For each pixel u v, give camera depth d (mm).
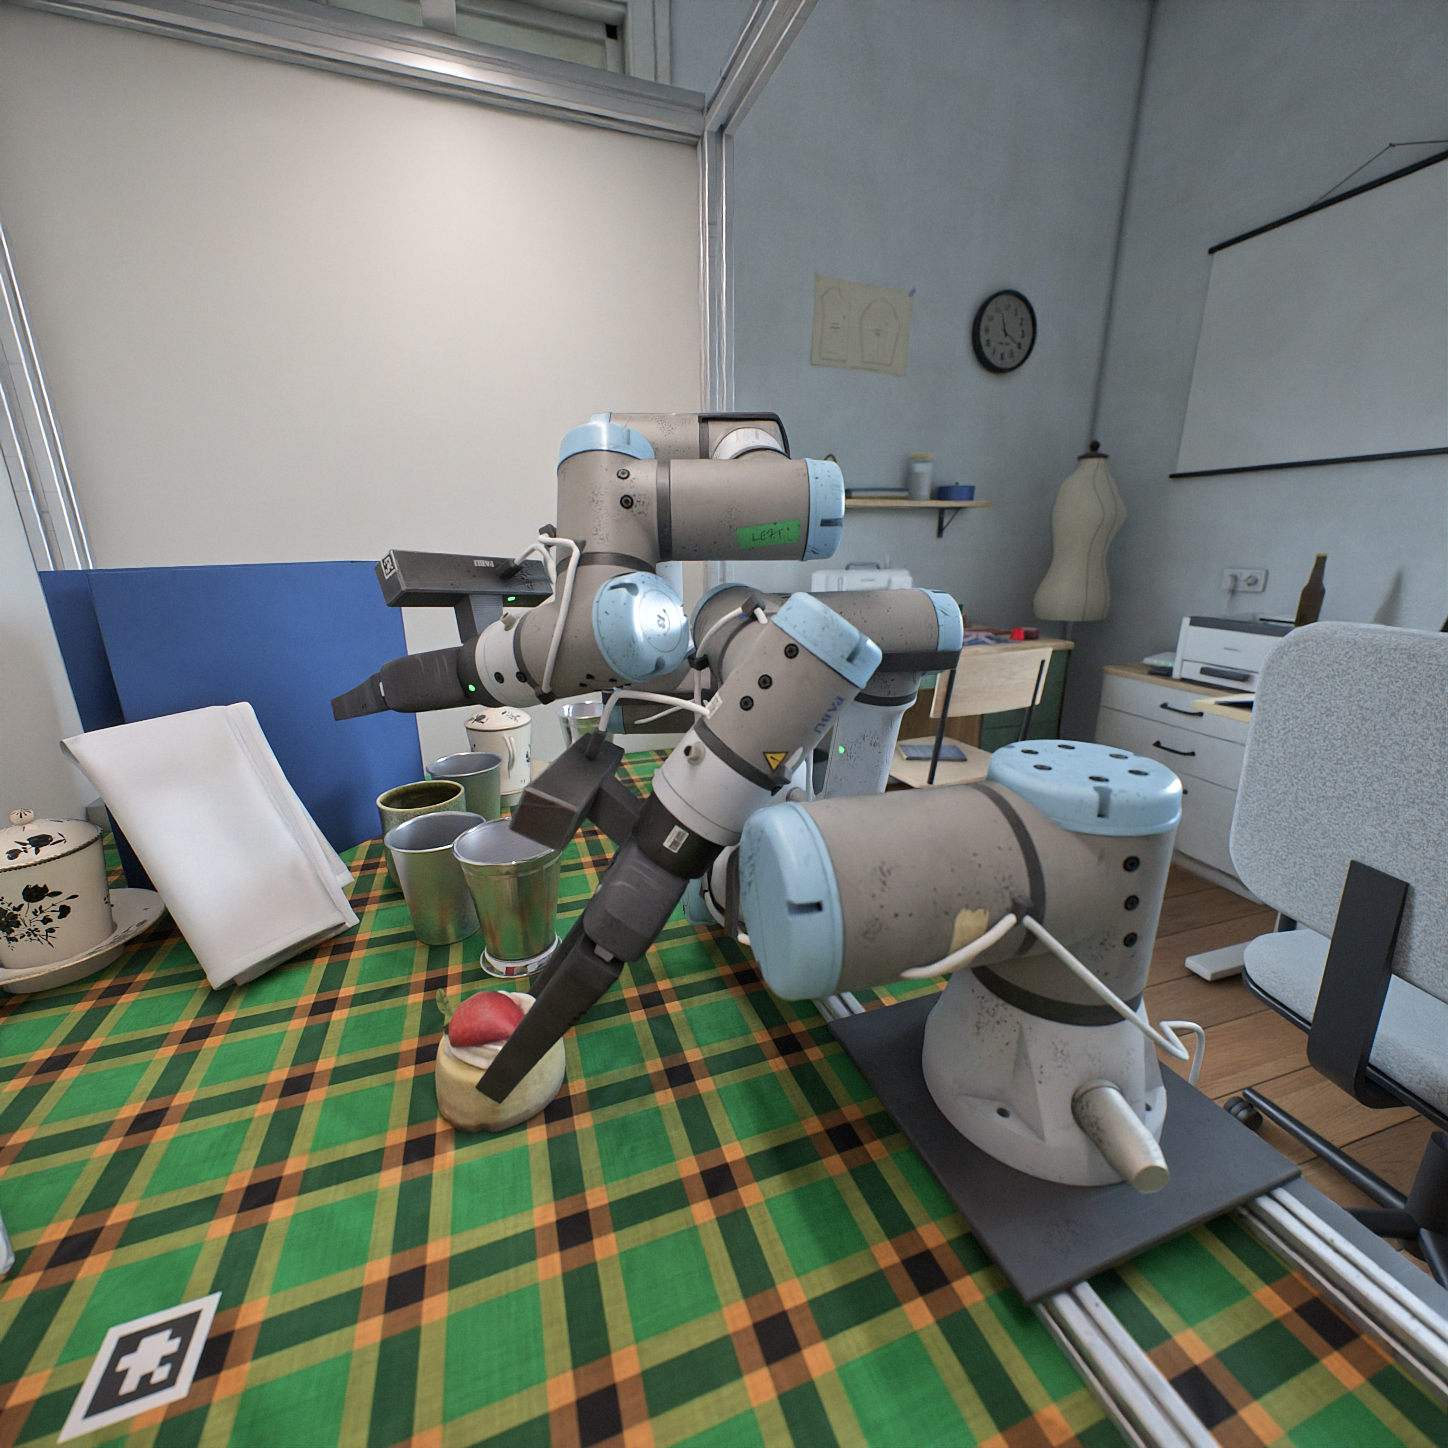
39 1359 291
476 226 842
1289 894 926
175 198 743
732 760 351
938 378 2719
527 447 926
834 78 2313
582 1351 292
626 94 834
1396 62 1947
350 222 799
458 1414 272
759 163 2308
